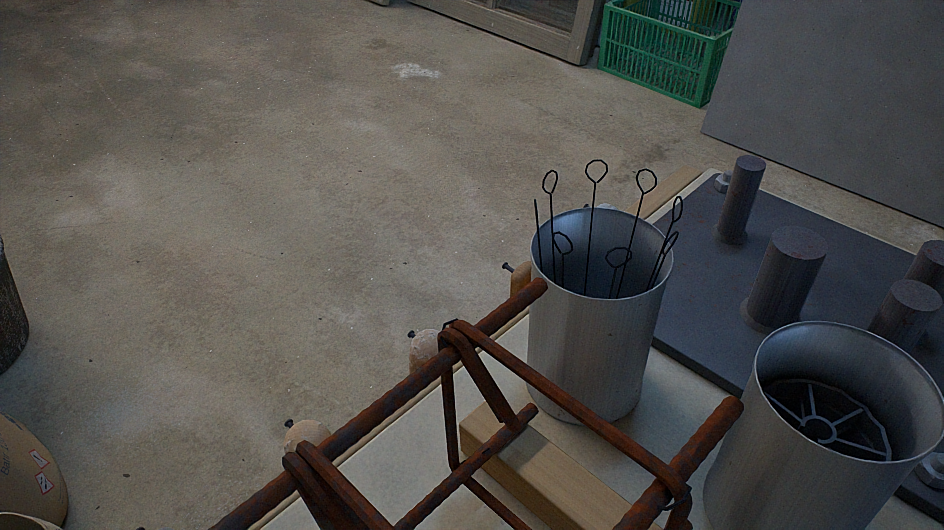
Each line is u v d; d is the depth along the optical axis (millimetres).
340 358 1355
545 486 343
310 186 1807
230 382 1318
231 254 1607
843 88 1633
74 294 1520
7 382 1336
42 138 2040
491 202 1728
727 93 1840
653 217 548
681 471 232
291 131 2024
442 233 1641
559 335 358
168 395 1300
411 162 1878
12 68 2413
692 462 235
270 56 2419
